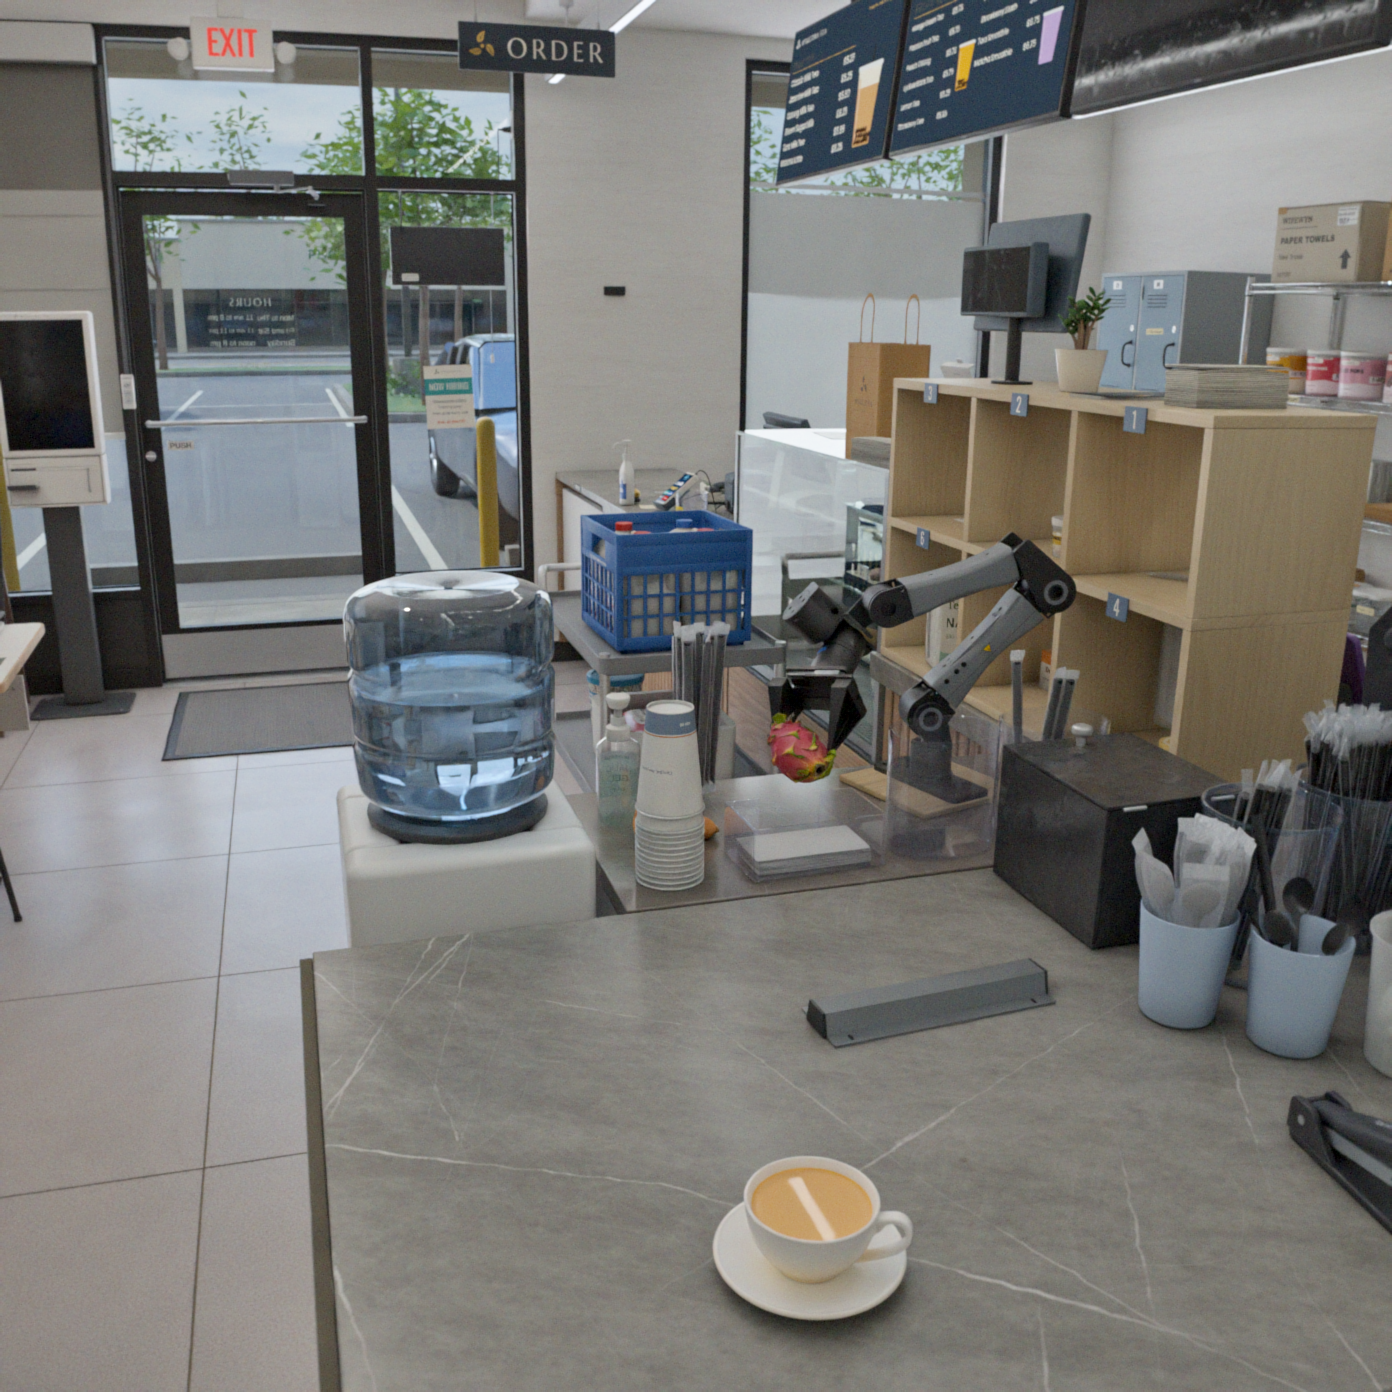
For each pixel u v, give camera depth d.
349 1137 1.136
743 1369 0.885
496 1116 1.170
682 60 5.687
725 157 5.860
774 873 1.706
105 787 4.549
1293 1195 1.065
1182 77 2.668
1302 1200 1.058
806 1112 1.182
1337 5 2.260
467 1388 0.865
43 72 4.992
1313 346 5.234
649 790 1.638
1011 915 1.579
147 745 4.999
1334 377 4.684
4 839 4.083
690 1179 1.087
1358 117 4.892
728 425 6.211
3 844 4.044
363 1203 1.050
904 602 1.919
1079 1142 1.138
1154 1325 0.924
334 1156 1.109
